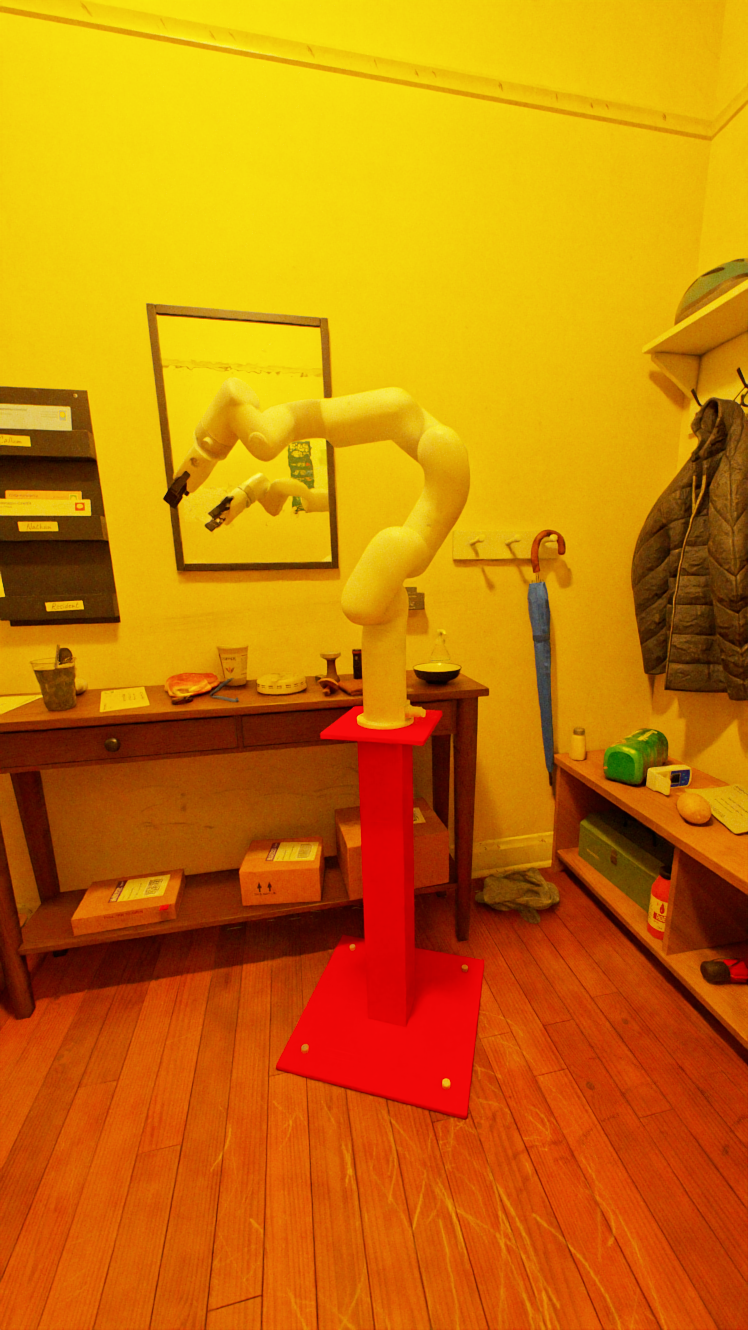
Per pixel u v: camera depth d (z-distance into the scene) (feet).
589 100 4.443
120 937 4.220
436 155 4.346
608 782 4.995
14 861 4.925
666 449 5.400
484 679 5.554
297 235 4.262
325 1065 3.681
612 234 4.795
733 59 4.518
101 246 4.002
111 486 4.387
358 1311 2.479
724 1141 3.181
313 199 4.229
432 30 4.142
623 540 5.533
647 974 4.505
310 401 3.212
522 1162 3.091
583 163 4.604
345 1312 2.477
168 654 4.797
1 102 3.692
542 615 5.212
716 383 4.849
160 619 4.712
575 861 5.764
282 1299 2.526
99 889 4.570
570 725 5.922
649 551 5.102
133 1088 3.590
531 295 4.764
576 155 4.577
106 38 3.734
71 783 4.874
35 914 4.490
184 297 4.192
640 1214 2.829
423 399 4.768
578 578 5.521
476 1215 2.840
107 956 4.854
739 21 4.440
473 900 5.573
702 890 4.241
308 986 4.450
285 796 5.369
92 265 4.016
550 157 4.536
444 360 4.730
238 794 5.254
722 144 4.681
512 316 4.770
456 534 5.066
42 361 4.087
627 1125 3.284
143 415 4.319
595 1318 2.440
